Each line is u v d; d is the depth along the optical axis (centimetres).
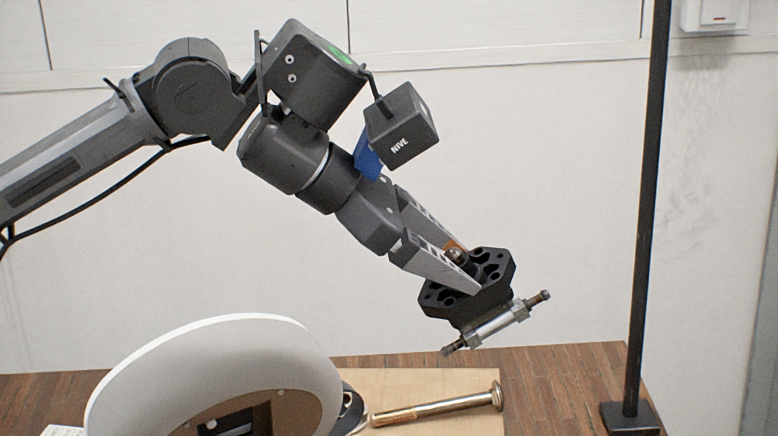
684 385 172.1
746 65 148.6
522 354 145.5
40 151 80.6
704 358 170.0
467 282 89.5
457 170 152.3
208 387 98.6
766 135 153.6
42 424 134.3
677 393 172.7
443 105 147.9
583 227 157.9
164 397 97.7
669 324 166.6
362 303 160.7
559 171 153.6
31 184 80.3
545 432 129.9
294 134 82.6
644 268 120.8
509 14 142.9
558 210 156.4
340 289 159.4
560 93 148.4
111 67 141.8
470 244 157.7
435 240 94.3
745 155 154.8
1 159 146.3
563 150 152.2
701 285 164.0
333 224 154.6
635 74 148.0
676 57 147.4
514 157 152.1
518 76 146.8
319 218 154.0
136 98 79.3
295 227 154.3
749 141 153.8
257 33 82.8
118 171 148.5
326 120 82.5
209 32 140.9
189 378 98.4
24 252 152.8
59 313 157.6
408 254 85.6
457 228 156.4
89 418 102.2
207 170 149.4
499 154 151.8
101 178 148.7
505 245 158.3
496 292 91.2
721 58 147.9
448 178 152.8
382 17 141.8
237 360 100.2
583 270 161.2
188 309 158.9
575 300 163.4
